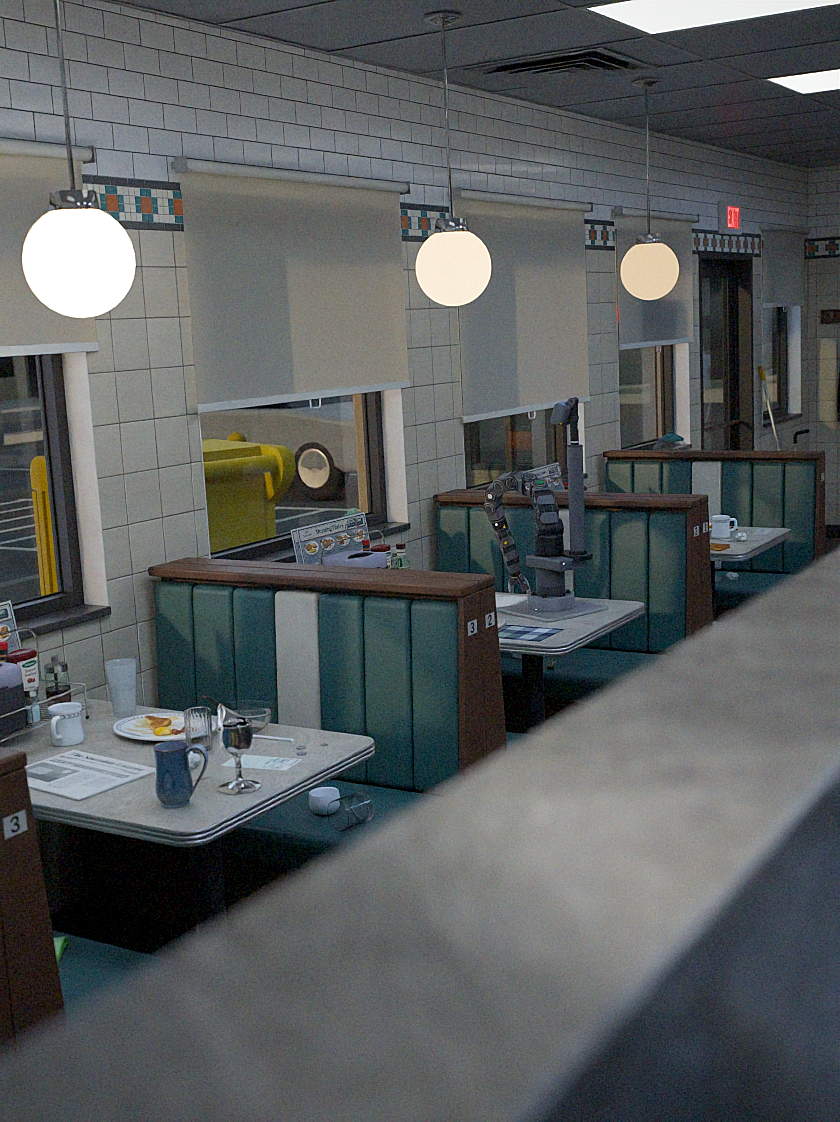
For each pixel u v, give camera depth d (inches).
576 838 20.42
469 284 177.83
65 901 160.74
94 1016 15.79
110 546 164.27
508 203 242.75
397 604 150.10
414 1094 13.85
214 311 176.98
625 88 240.90
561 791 22.48
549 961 16.56
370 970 16.57
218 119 177.20
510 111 243.61
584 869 19.26
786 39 203.99
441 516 224.52
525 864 19.55
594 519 210.35
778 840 20.26
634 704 27.27
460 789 22.83
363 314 205.87
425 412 223.97
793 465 261.38
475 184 234.30
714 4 178.35
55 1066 14.74
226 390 179.75
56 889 159.44
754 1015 21.19
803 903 23.24
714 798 21.80
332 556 192.21
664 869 19.12
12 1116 13.82
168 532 172.86
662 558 205.26
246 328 182.64
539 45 199.12
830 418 405.87
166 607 167.65
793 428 397.04
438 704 148.64
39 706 151.65
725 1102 20.18
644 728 25.66
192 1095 14.04
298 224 191.22
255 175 180.72
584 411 275.75
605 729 25.72
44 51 151.93
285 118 189.02
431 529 227.34
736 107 270.52
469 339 233.29
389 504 222.03
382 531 213.56
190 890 152.46
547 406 259.15
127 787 122.68
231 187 178.67
